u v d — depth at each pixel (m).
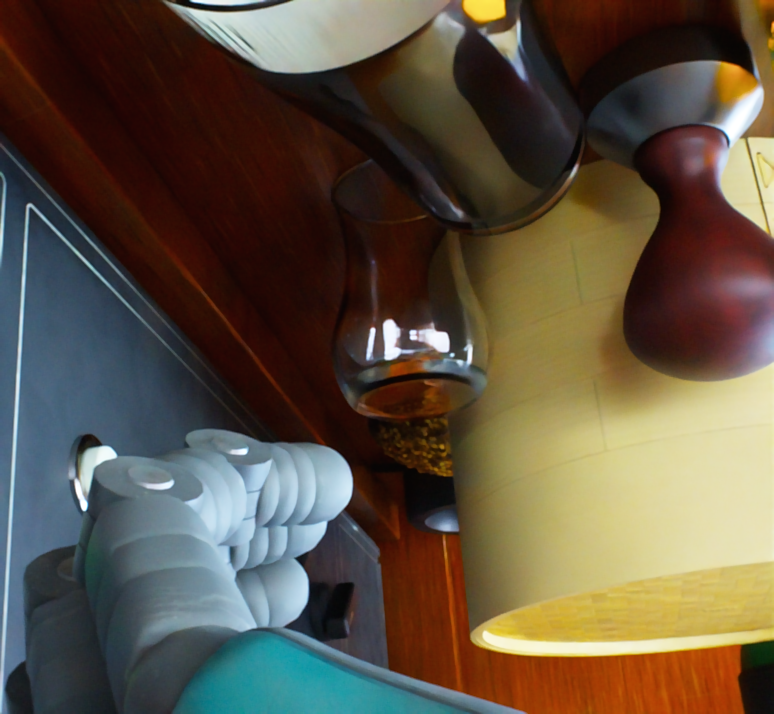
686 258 0.322
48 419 0.318
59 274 0.339
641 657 0.811
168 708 0.099
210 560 0.120
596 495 0.377
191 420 0.441
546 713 0.809
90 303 0.359
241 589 0.189
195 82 0.356
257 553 0.177
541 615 0.435
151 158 0.393
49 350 0.325
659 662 0.808
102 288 0.371
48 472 0.313
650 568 0.360
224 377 0.510
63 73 0.327
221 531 0.145
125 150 0.369
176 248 0.407
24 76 0.304
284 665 0.098
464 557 0.444
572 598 0.406
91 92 0.347
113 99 0.361
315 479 0.160
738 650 0.800
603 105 0.358
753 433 0.365
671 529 0.361
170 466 0.141
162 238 0.393
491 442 0.420
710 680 0.796
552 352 0.404
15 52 0.297
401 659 0.792
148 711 0.100
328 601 0.593
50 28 0.322
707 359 0.326
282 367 0.541
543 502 0.391
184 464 0.144
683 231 0.332
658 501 0.365
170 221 0.405
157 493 0.133
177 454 0.148
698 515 0.359
